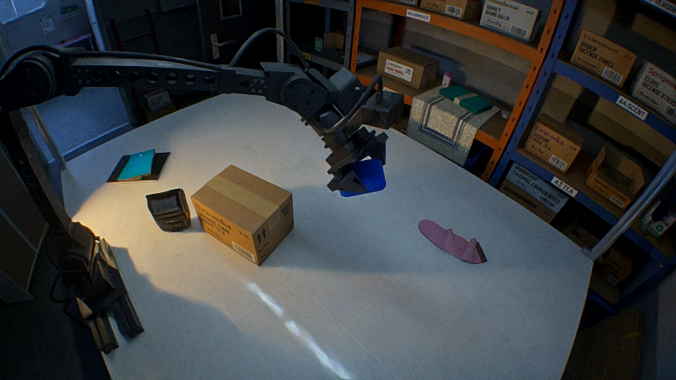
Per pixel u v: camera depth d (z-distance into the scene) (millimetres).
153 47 2488
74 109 3131
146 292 654
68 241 464
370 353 585
